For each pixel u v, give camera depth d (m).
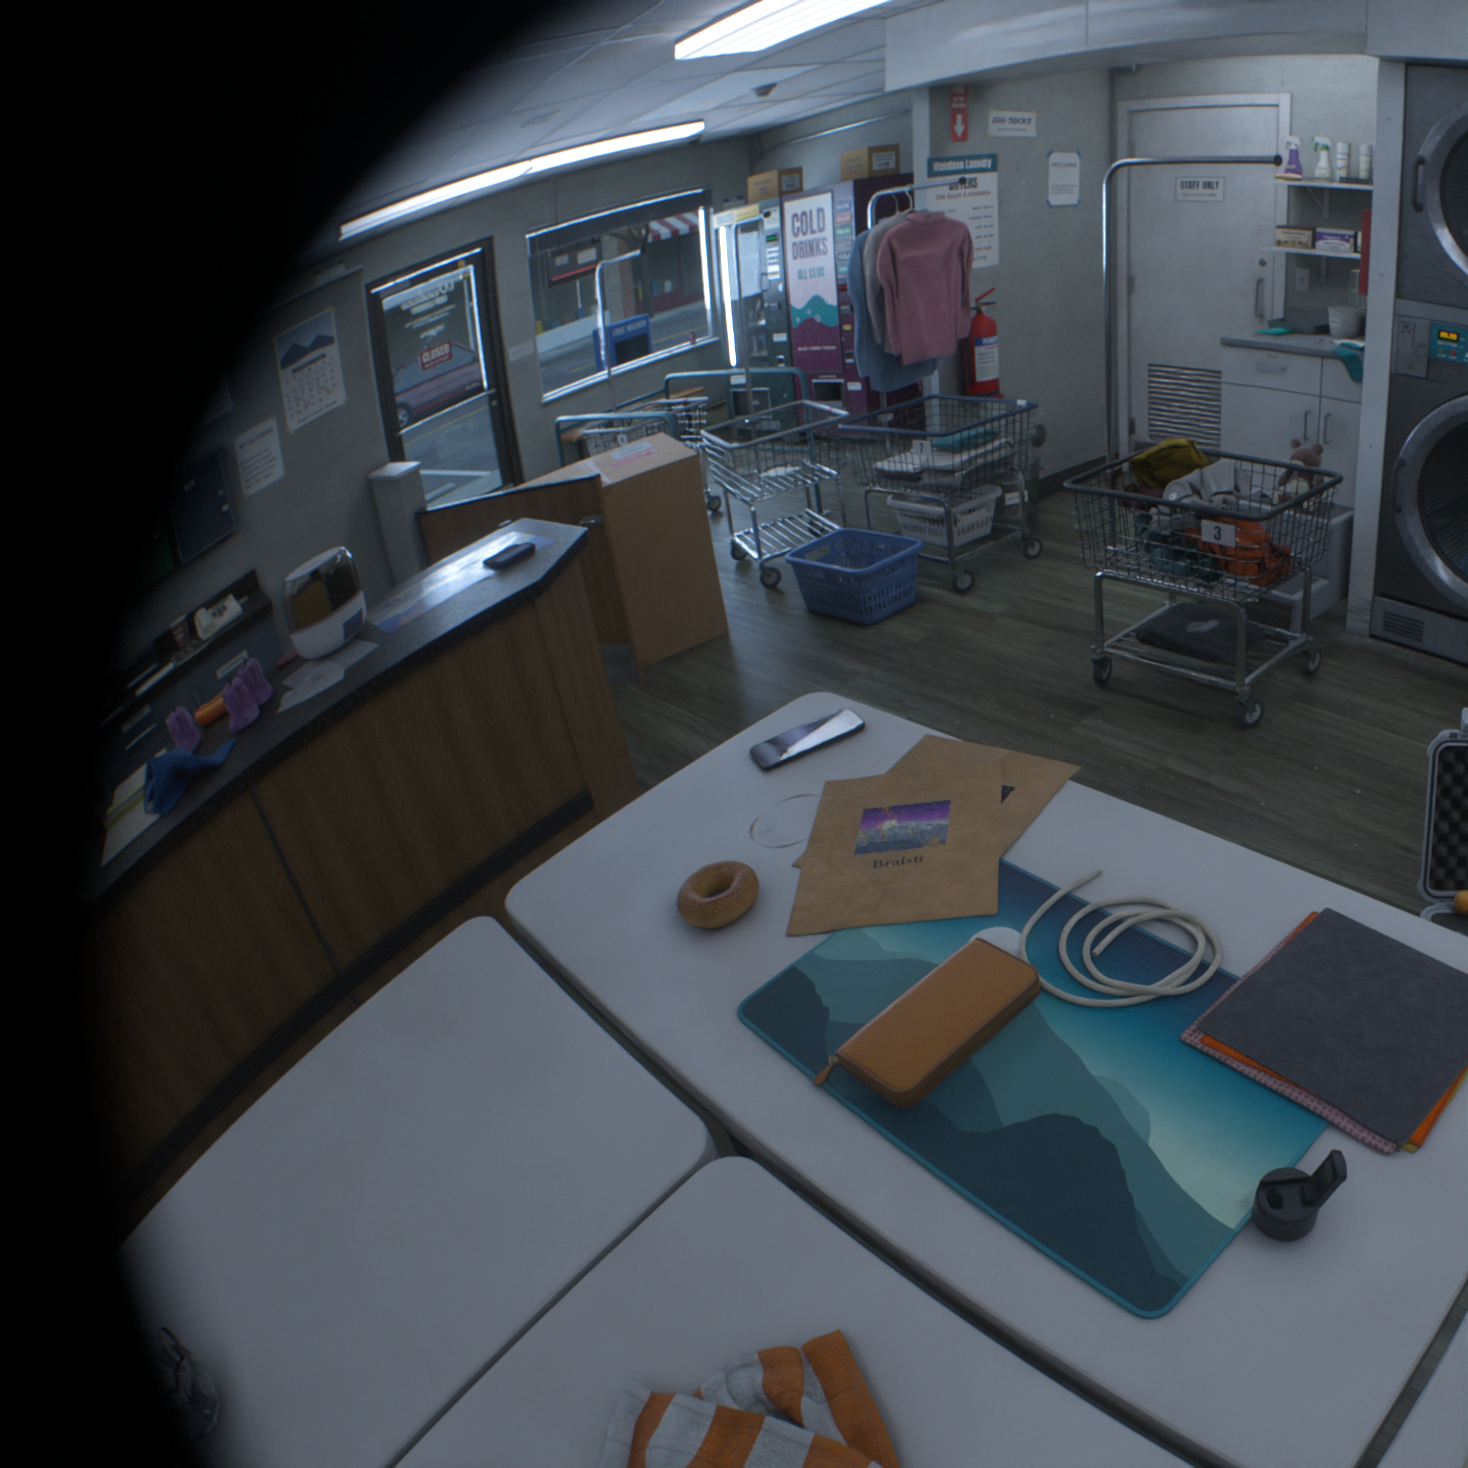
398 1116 0.849
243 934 1.435
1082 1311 0.767
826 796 1.279
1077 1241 0.811
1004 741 3.017
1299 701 3.216
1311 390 3.778
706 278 6.108
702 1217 0.806
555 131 2.989
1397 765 2.950
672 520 3.276
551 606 1.989
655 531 3.252
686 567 3.423
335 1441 0.564
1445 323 2.743
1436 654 3.495
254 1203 0.726
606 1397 0.665
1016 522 4.284
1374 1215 0.839
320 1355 0.623
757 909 1.114
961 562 4.139
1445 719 3.163
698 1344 0.715
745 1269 0.772
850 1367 0.705
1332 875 2.563
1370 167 3.386
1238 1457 0.680
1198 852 1.199
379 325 3.969
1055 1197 0.843
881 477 3.799
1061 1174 0.860
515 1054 0.930
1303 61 3.268
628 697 3.329
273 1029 1.557
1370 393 3.021
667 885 1.145
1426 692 3.292
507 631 1.859
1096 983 1.023
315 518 2.668
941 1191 0.846
